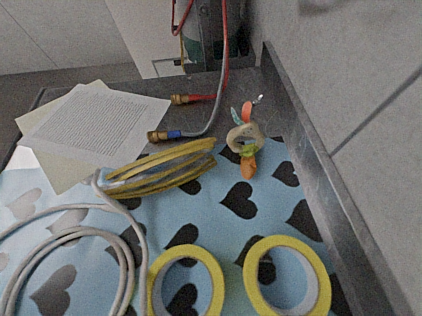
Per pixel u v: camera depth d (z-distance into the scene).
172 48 1.285
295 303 0.239
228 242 0.277
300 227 0.284
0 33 1.693
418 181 0.165
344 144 0.245
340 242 0.256
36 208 0.315
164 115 0.414
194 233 0.285
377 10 0.180
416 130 0.161
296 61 0.340
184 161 0.296
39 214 0.303
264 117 0.401
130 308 0.242
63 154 0.367
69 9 1.608
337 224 0.256
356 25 0.205
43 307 0.247
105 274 0.263
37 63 1.964
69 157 0.364
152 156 0.287
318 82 0.284
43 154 0.371
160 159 0.285
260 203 0.305
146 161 0.287
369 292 0.217
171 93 0.450
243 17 0.664
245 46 0.616
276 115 0.402
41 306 0.248
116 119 0.411
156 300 0.230
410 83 0.159
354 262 0.234
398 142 0.177
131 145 0.374
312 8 0.276
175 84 0.467
